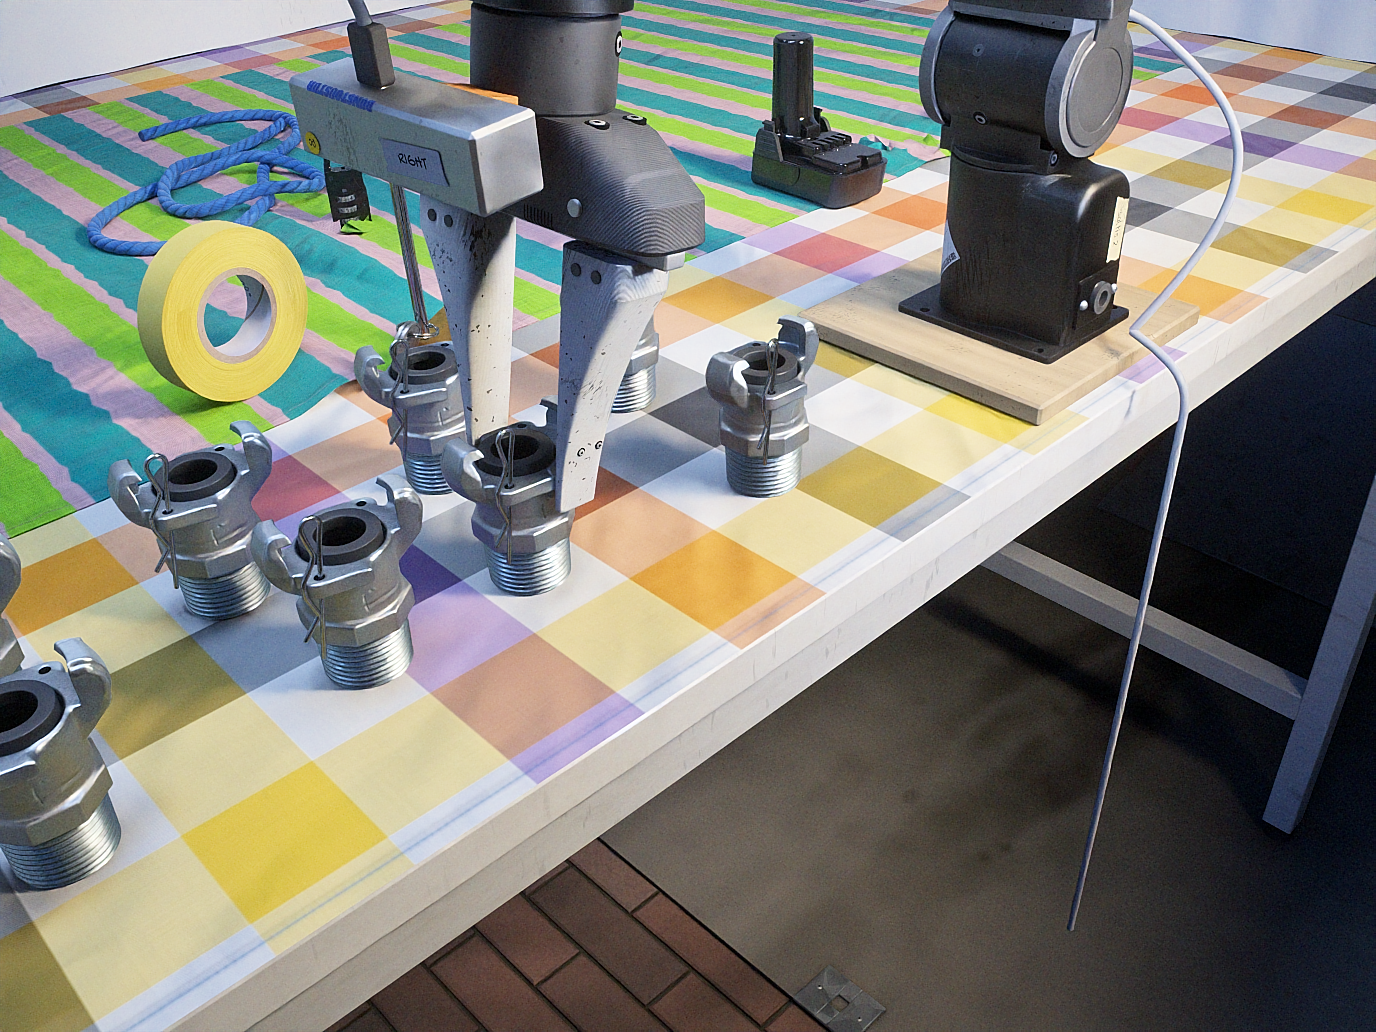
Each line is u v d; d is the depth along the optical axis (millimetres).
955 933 1392
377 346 675
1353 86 1040
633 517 530
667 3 1382
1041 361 610
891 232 790
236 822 393
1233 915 1396
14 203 899
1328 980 1320
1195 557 1962
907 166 887
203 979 344
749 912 1426
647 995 1340
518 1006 1334
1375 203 810
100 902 368
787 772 1608
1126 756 1609
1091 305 612
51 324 716
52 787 353
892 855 1488
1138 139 933
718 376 498
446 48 1242
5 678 370
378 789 403
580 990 1347
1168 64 1107
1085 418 587
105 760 418
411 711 434
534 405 615
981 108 589
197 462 468
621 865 1490
